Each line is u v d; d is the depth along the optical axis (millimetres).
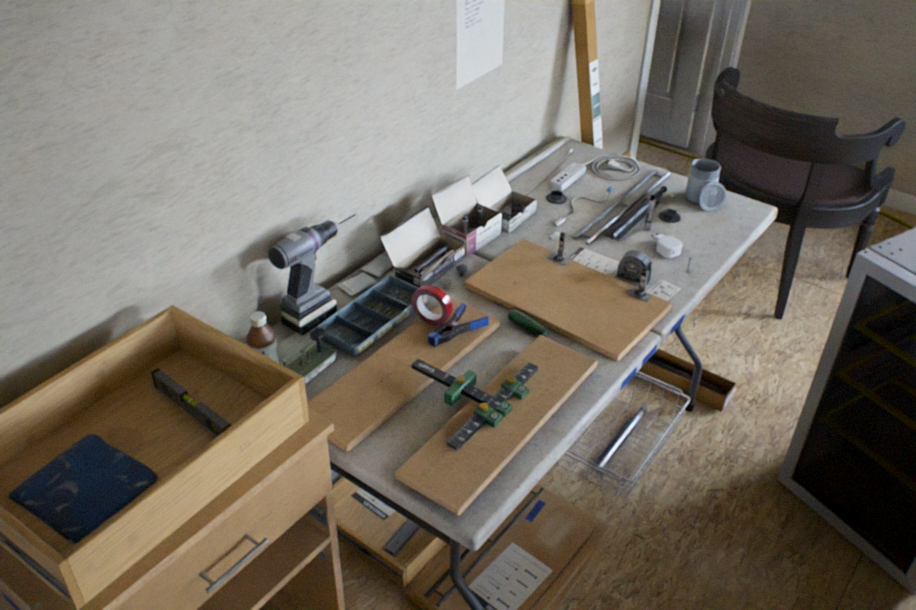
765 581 2402
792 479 2627
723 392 2987
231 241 1890
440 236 2328
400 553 2431
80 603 1296
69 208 1535
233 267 1926
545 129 2867
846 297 2243
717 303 3421
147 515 1348
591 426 2856
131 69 1530
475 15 2303
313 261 1992
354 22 1942
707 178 2513
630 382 3040
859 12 3746
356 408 1825
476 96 2457
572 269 2253
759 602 2348
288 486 1583
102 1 1438
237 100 1753
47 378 1635
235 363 1658
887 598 2369
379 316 2077
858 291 2205
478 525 1614
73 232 1560
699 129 4373
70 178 1514
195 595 1479
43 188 1480
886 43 3740
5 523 1295
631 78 3267
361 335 2041
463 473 1664
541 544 2436
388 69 2099
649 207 2404
